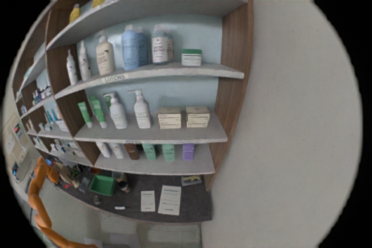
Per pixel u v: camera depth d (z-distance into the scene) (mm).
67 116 345
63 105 312
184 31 345
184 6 223
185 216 578
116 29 305
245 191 314
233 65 313
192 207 631
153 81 475
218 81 478
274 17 106
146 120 428
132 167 559
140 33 300
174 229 1032
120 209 572
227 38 309
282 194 150
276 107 200
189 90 508
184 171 552
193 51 275
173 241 888
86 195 584
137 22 302
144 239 872
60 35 113
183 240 902
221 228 444
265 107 243
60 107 294
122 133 424
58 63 219
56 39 113
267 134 238
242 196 327
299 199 97
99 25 227
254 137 299
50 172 354
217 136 411
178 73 263
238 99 311
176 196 697
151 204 638
